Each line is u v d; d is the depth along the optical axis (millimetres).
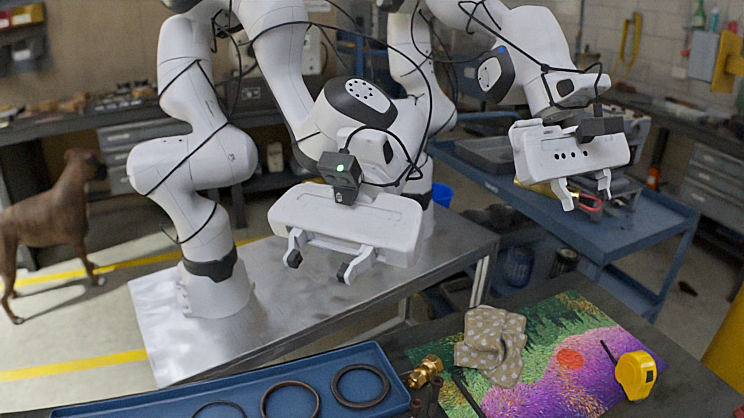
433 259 1053
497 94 624
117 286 1943
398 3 833
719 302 1880
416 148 579
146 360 1514
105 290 1902
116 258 2179
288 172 2909
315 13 2746
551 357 591
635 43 2770
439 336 642
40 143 2253
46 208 1631
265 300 883
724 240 2124
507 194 1138
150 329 768
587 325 654
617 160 544
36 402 1210
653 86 2816
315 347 1672
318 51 2373
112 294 1879
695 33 704
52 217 1654
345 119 546
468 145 1522
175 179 678
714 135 1853
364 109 541
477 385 546
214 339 762
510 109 3499
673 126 2096
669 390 509
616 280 1354
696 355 1544
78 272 2018
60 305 1750
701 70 714
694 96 2500
